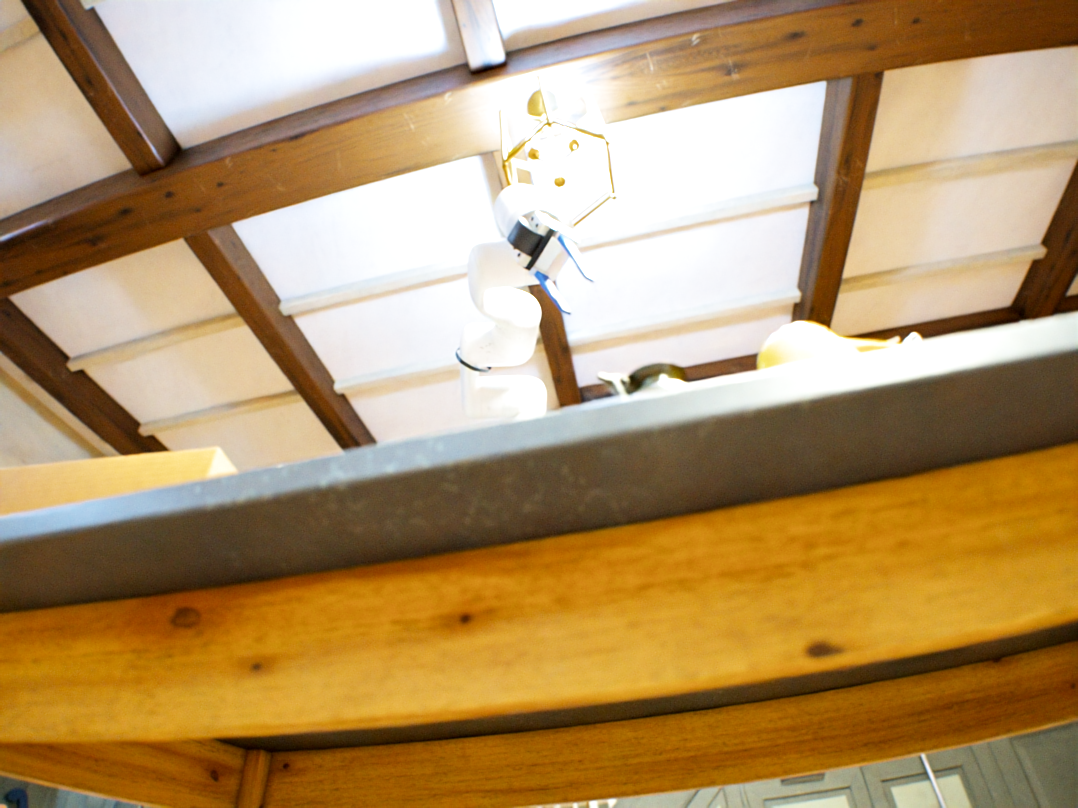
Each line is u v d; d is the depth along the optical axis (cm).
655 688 32.0
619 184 228.6
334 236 239.0
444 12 177.4
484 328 106.4
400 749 90.2
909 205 240.2
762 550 35.3
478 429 33.8
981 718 74.2
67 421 307.5
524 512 36.7
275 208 198.8
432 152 187.4
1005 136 214.9
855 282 266.7
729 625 32.8
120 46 174.8
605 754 83.4
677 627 33.4
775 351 42.5
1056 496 32.7
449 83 176.9
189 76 185.2
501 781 84.0
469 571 39.0
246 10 171.5
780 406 30.2
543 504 36.1
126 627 42.0
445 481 33.6
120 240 202.5
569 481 34.3
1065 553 30.4
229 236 227.6
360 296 257.1
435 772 86.8
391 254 247.8
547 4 177.3
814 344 40.3
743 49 166.4
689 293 273.6
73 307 255.4
